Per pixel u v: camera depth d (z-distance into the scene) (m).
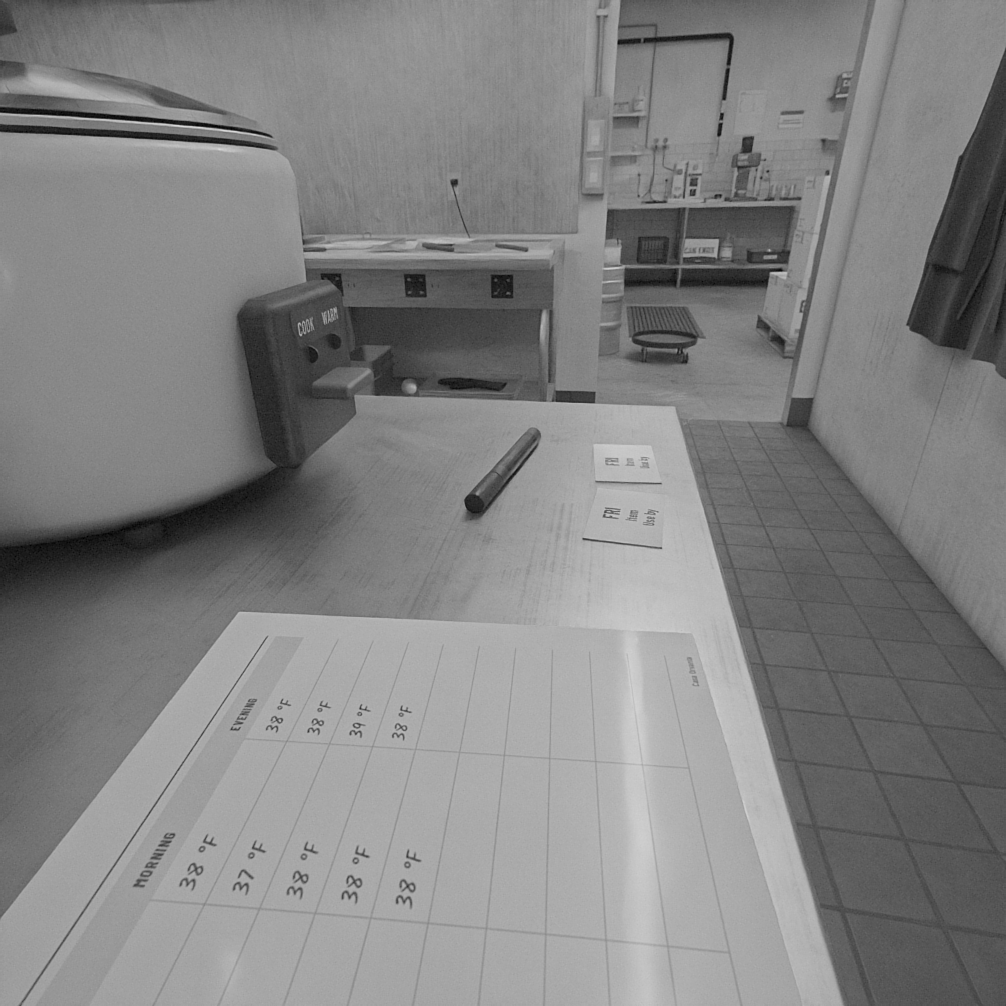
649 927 0.173
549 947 0.169
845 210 2.724
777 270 7.788
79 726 0.244
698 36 6.843
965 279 1.714
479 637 0.285
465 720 0.241
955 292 1.748
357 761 0.224
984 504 1.695
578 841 0.196
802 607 1.816
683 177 7.213
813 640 1.685
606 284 4.343
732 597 1.864
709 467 2.723
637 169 7.556
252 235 0.349
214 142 0.331
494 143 2.824
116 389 0.313
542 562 0.343
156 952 0.170
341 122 2.890
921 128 2.191
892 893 1.090
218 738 0.235
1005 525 1.606
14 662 0.277
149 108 0.296
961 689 1.519
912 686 1.529
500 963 0.166
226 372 0.352
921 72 2.224
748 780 0.216
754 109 7.115
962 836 1.183
